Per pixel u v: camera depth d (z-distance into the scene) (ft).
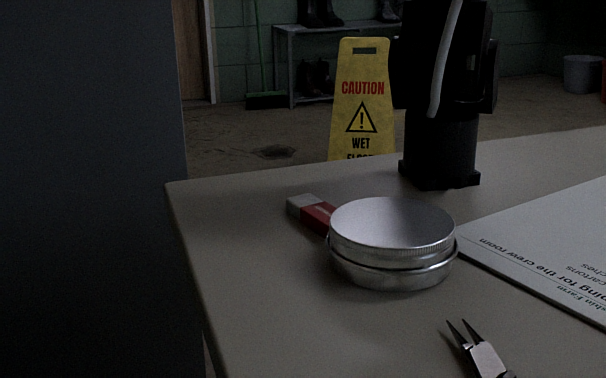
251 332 1.006
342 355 0.944
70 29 2.470
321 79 13.395
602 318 1.014
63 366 2.962
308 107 12.822
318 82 13.561
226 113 12.431
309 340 0.982
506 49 15.363
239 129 11.250
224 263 1.235
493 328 1.008
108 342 3.001
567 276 1.145
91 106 2.597
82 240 2.782
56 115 2.562
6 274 2.717
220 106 13.030
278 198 1.565
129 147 2.711
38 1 2.398
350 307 1.073
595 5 14.034
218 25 12.727
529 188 1.605
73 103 2.568
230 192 1.610
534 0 15.155
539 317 1.037
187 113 12.479
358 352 0.951
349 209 1.251
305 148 10.065
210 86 13.106
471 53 1.559
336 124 8.102
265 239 1.337
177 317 3.085
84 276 2.843
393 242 1.103
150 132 2.720
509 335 0.989
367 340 0.980
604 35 13.893
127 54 2.575
